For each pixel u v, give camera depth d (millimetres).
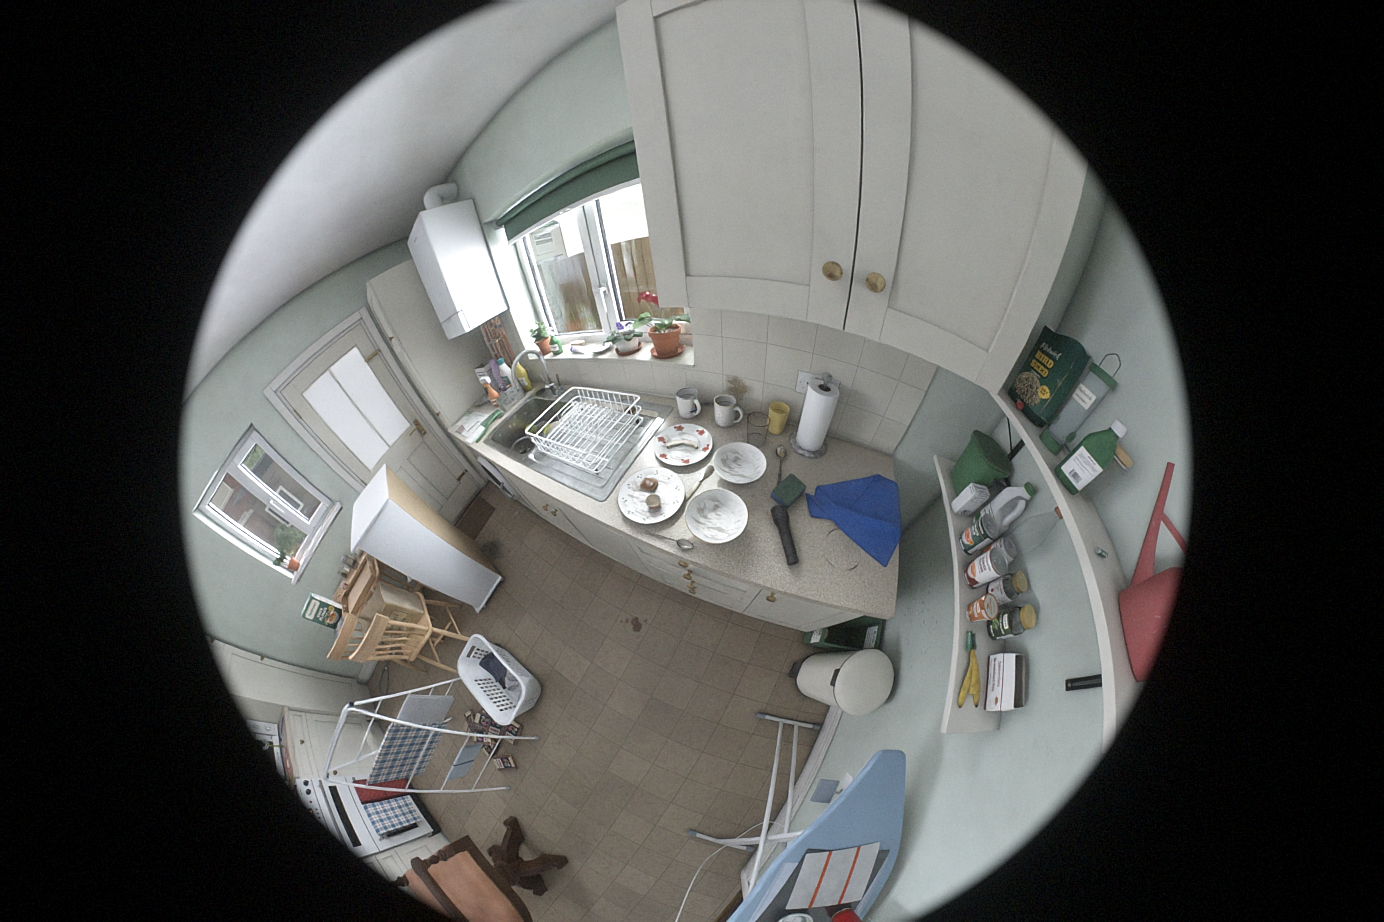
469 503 1965
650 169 230
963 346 227
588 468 869
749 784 582
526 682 882
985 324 176
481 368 1263
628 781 624
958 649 248
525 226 667
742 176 212
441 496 1643
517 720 809
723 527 664
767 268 335
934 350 270
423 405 1294
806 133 115
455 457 1733
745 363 816
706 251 350
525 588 1440
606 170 436
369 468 932
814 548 603
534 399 1281
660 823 431
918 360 489
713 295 413
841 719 671
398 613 669
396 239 490
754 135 144
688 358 940
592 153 363
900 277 228
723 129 147
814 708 832
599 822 406
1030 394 215
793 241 276
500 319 1092
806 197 205
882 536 581
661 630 1261
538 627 1260
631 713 925
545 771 602
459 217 471
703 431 900
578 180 475
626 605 1371
